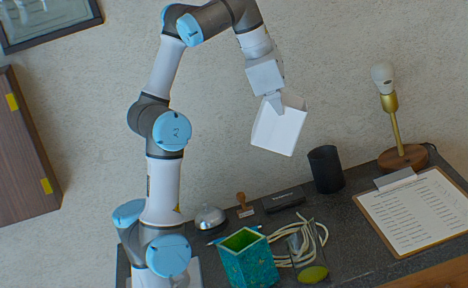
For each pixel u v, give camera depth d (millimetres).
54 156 1784
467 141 2016
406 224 1623
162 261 1406
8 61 1691
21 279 1861
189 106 1820
